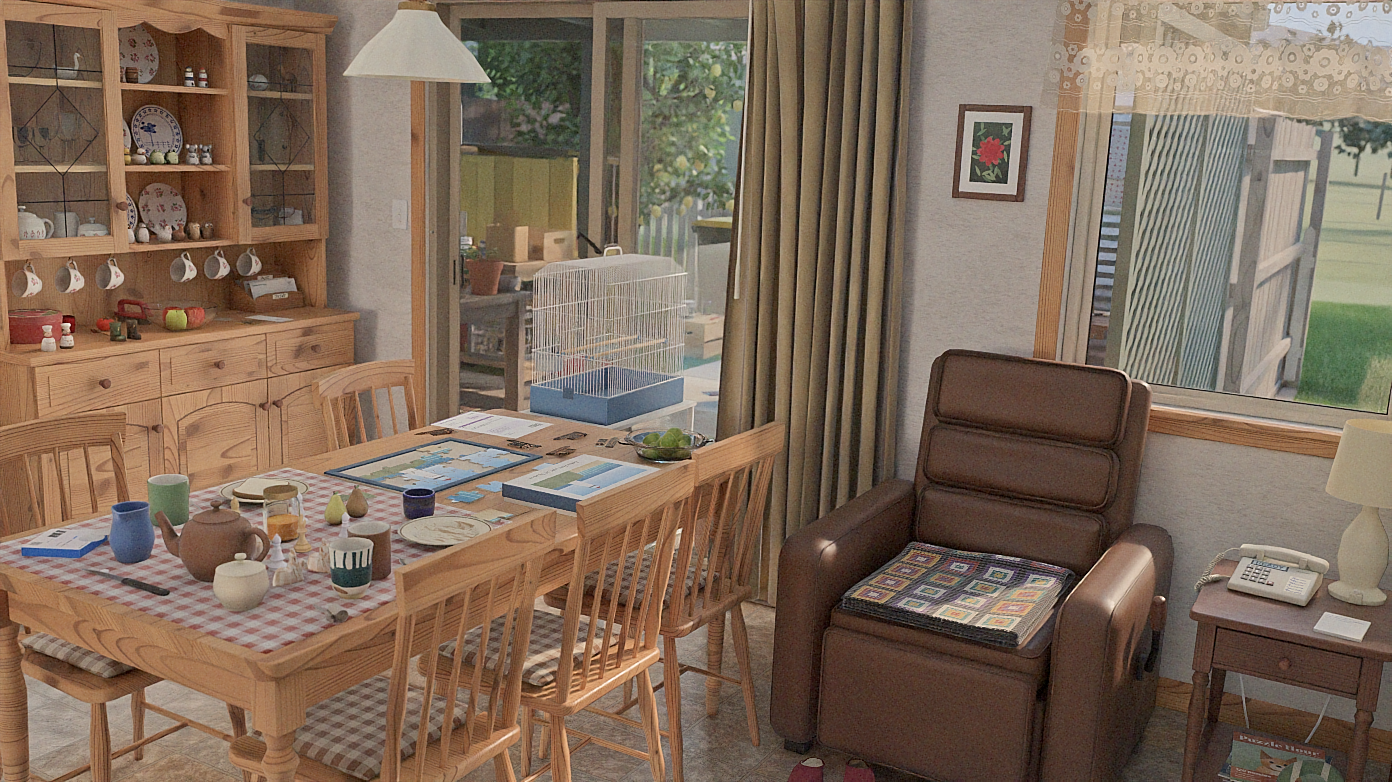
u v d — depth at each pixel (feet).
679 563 9.793
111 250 13.743
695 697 12.096
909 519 12.161
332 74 16.605
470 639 9.271
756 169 13.201
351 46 16.361
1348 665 9.024
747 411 13.782
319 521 9.037
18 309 13.734
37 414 12.826
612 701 11.937
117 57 13.486
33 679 11.876
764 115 13.137
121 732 10.947
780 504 13.810
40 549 8.094
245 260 15.888
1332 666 9.079
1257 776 9.810
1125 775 10.952
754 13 12.904
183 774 10.303
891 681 10.237
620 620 10.161
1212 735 10.551
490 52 15.662
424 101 15.854
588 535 8.138
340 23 16.395
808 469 13.536
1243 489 11.666
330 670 7.306
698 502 9.649
